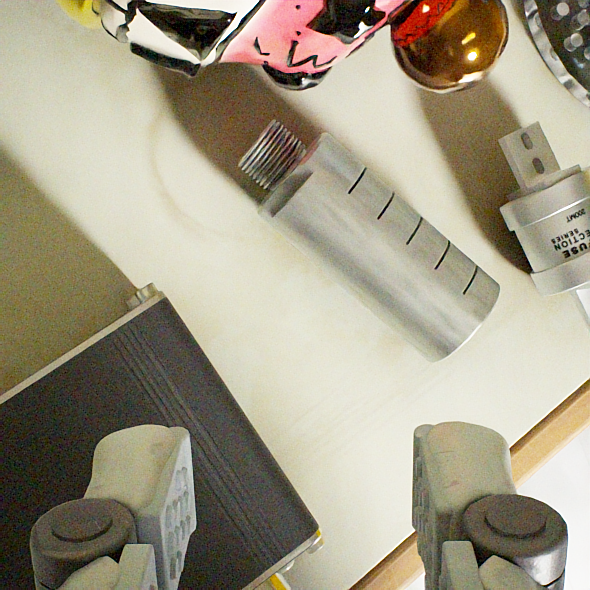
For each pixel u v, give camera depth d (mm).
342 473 306
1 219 288
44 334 289
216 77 305
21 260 288
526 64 329
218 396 258
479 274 292
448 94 322
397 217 284
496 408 319
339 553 304
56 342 289
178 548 148
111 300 293
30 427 247
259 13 221
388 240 282
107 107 297
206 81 304
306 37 229
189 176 301
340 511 305
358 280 287
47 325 289
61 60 295
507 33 248
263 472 260
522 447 320
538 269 309
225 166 304
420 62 245
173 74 302
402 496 310
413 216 288
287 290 306
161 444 148
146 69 300
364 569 306
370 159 314
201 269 300
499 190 324
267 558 258
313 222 281
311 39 229
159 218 298
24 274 288
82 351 251
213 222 302
